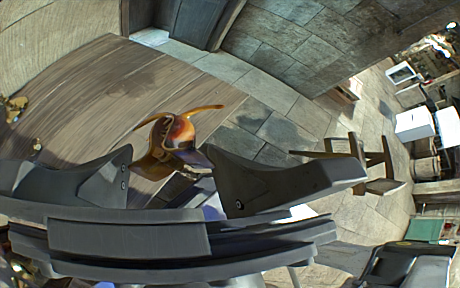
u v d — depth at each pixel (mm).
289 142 1614
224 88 532
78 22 287
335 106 2028
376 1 458
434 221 1627
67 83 369
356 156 937
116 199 88
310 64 1419
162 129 155
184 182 1233
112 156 88
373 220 1785
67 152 339
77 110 370
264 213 82
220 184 124
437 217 1804
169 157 117
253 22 1188
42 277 342
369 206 1807
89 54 410
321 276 1334
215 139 1396
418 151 2519
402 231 2062
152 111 445
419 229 1812
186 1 958
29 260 310
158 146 128
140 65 463
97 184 64
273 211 83
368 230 1715
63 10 177
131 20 1166
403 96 2994
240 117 1521
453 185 1540
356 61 1122
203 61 1578
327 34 1012
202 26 1257
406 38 620
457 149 2925
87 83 394
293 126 1683
